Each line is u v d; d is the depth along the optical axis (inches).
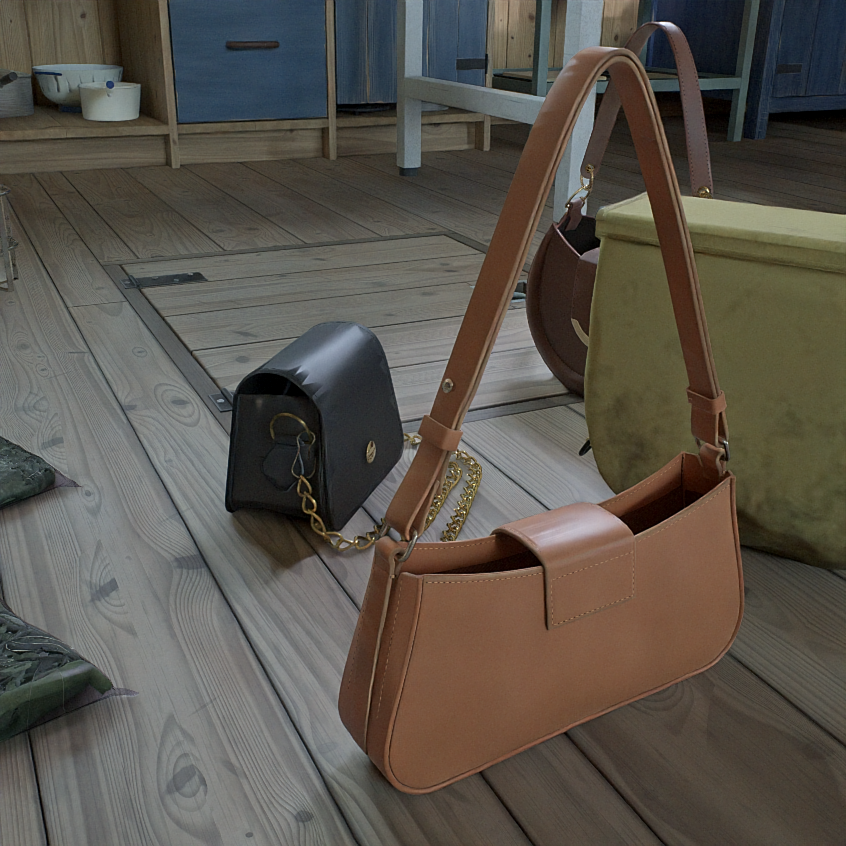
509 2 126.50
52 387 42.91
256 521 32.35
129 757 22.38
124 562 29.94
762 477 28.44
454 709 20.75
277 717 23.66
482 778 21.93
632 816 20.99
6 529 31.66
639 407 30.01
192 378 44.14
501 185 89.61
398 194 84.94
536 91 105.05
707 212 28.98
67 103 100.86
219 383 43.69
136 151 95.15
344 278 59.88
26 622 27.06
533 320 44.21
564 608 21.58
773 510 28.39
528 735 22.43
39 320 51.46
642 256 28.52
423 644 20.00
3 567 29.60
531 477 35.58
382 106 106.07
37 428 38.91
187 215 75.79
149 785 21.61
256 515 32.72
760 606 28.27
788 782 21.97
